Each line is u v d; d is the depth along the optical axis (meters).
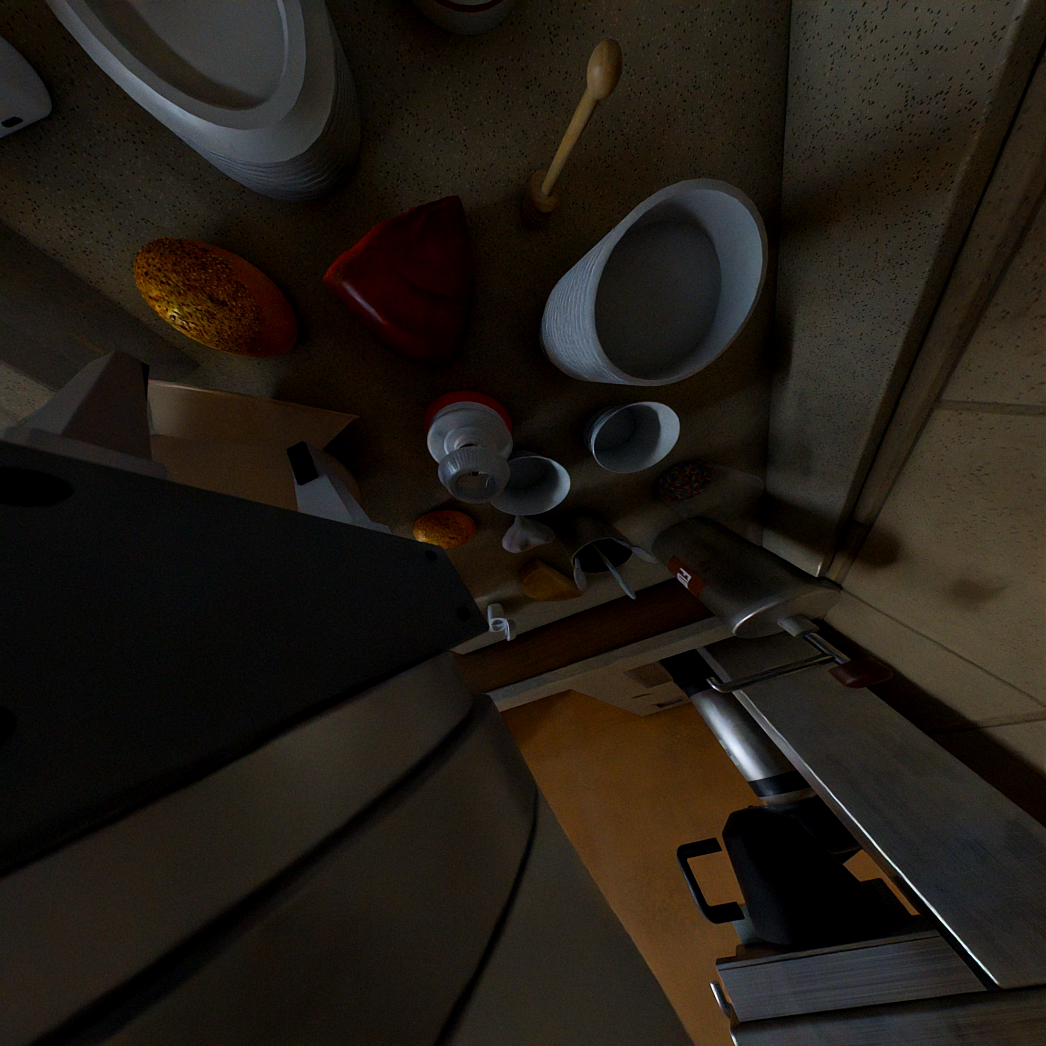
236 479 0.160
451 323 0.184
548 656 0.556
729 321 0.137
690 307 0.140
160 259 0.150
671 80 0.158
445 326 0.183
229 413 0.162
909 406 0.227
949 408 0.208
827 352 0.235
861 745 0.401
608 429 0.298
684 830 1.301
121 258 0.166
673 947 1.091
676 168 0.181
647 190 0.186
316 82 0.120
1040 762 0.334
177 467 0.150
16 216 0.151
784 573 0.313
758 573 0.320
